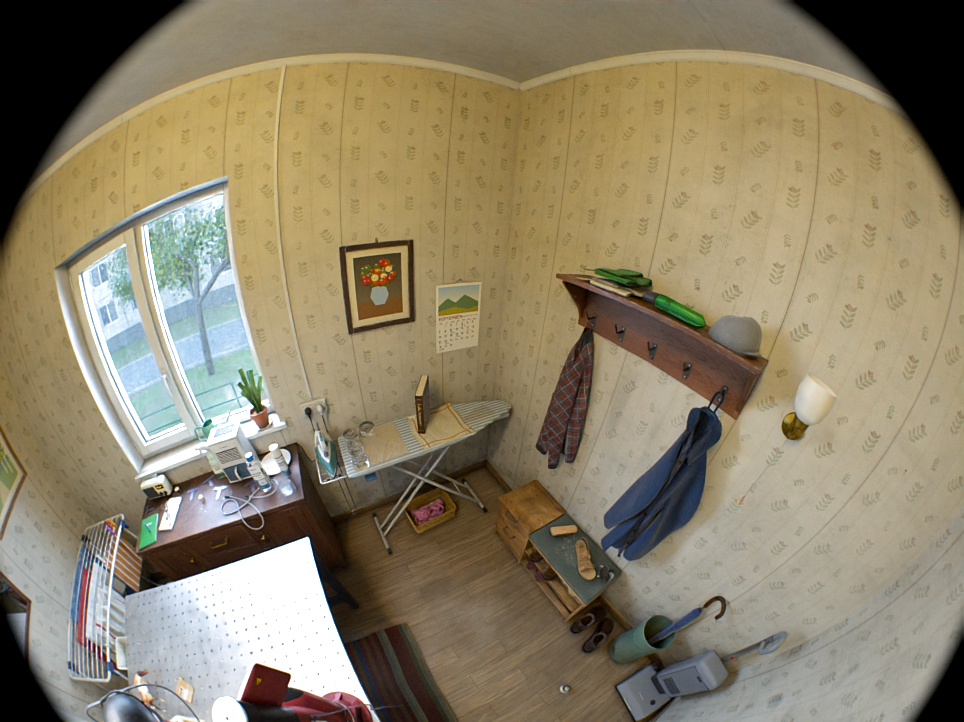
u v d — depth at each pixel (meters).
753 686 0.587
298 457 1.440
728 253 0.647
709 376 0.848
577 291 1.169
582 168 0.955
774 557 0.707
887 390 0.289
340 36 0.332
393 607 1.623
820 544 0.531
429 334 1.661
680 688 0.924
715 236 0.659
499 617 1.641
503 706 1.181
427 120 0.900
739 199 0.525
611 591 1.626
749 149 0.395
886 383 0.289
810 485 0.576
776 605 0.677
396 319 1.486
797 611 0.581
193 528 0.948
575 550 1.590
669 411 1.052
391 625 1.524
